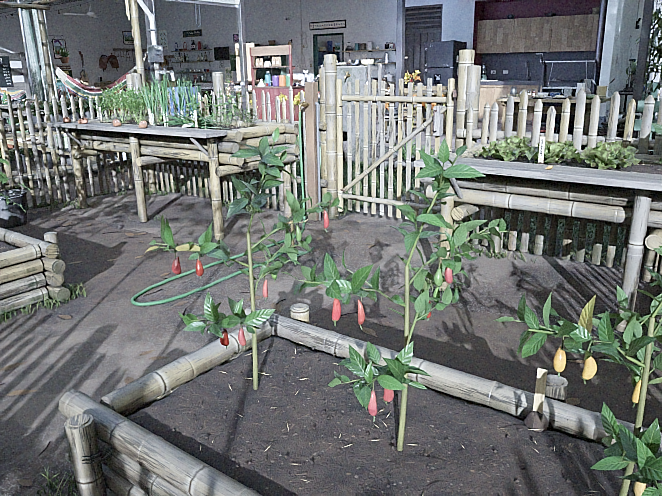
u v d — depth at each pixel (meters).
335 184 4.510
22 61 7.991
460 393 1.605
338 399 1.569
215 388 1.644
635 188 2.258
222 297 3.043
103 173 6.960
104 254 3.808
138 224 4.566
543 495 1.196
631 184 2.262
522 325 2.656
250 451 1.359
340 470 1.293
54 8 15.877
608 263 3.314
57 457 1.782
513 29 11.984
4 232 3.212
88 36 16.839
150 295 3.086
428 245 3.879
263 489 1.250
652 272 0.941
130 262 3.637
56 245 2.966
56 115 5.064
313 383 1.663
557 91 8.427
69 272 3.470
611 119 3.109
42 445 1.837
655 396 2.053
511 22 11.971
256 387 1.628
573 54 11.707
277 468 1.301
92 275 3.412
